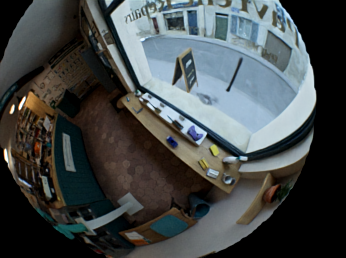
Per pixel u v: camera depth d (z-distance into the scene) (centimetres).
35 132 122.2
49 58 121.3
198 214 34.7
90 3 28.9
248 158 35.6
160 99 100.9
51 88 173.3
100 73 208.2
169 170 107.6
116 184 101.4
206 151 62.9
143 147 139.4
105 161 131.3
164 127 87.5
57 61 153.8
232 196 29.6
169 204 71.4
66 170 61.3
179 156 66.8
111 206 66.9
